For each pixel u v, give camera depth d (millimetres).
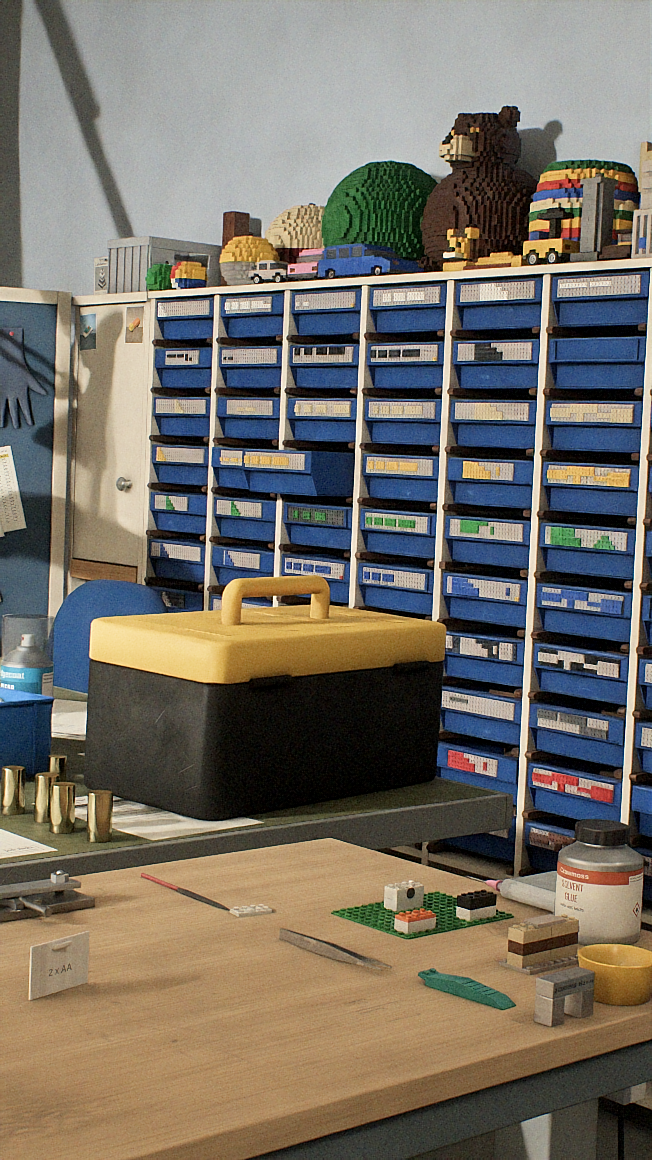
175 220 4820
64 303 4430
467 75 3978
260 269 3924
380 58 4192
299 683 1921
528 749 3334
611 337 3156
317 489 3623
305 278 3819
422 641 2077
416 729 2087
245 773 1872
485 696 3409
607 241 3212
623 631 3179
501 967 1369
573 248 3269
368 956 1384
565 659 3245
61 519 4476
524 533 3326
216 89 4671
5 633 4462
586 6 3712
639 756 3145
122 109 4999
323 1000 1270
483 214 3612
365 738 2017
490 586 3391
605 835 1444
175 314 4135
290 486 3686
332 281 3706
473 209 3621
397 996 1286
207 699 1835
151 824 1825
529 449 3306
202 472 4113
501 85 3900
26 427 4434
